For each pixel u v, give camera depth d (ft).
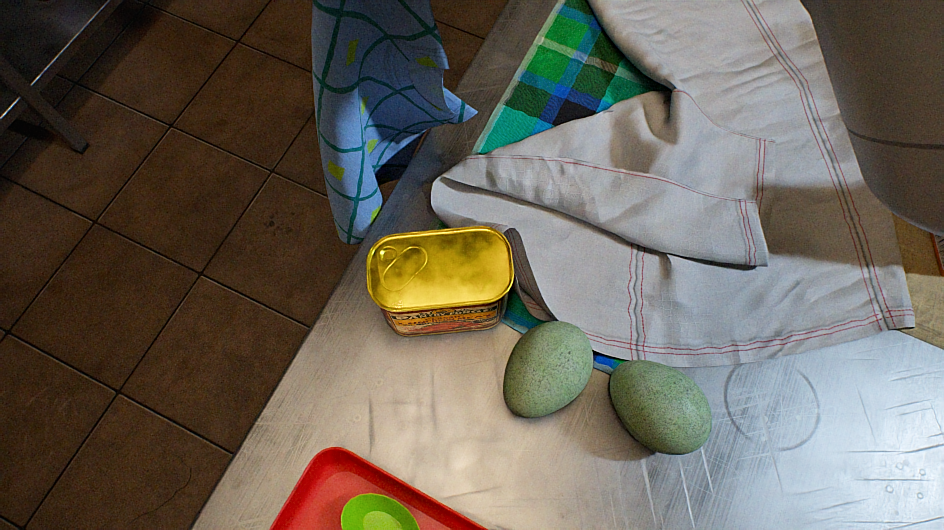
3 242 4.857
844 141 1.888
